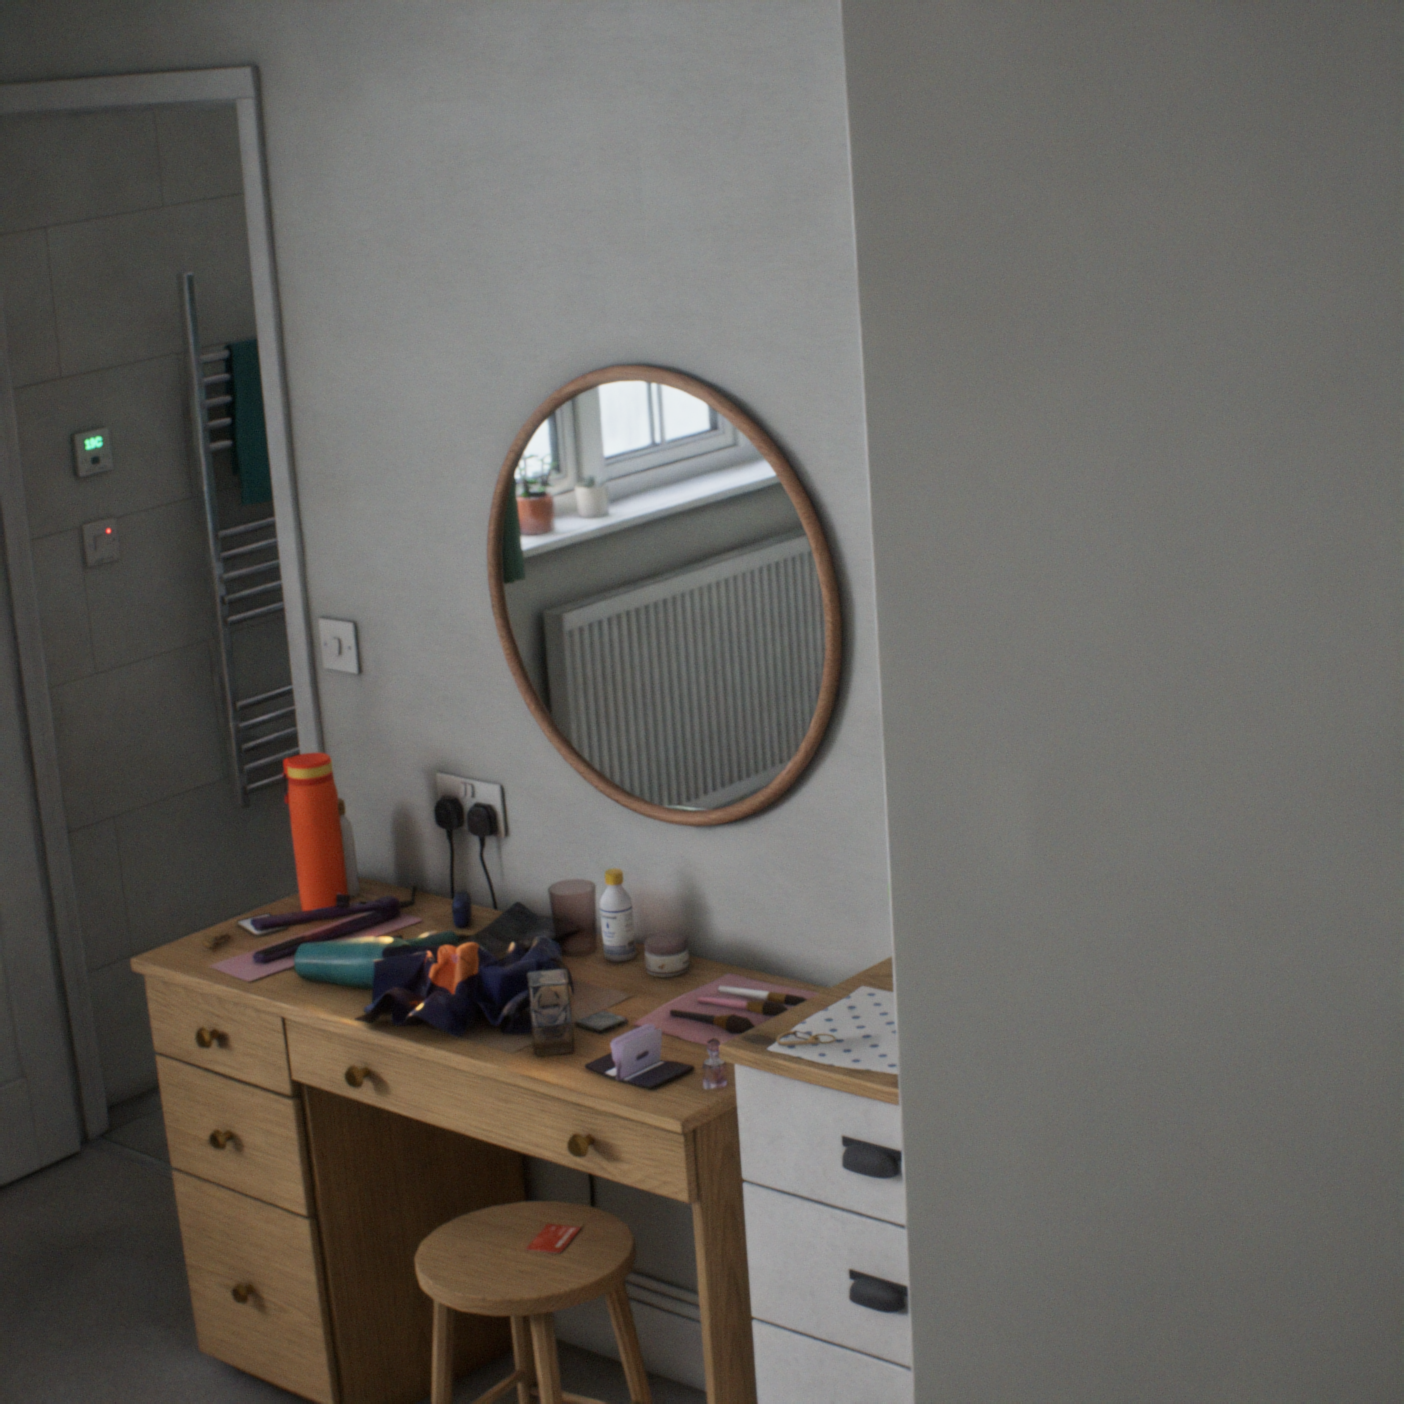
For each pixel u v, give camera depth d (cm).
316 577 462.2
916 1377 76.3
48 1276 500.9
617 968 420.2
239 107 444.9
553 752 435.5
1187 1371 70.0
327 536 457.8
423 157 422.1
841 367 380.1
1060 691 67.5
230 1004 425.7
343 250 438.7
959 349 66.9
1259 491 62.5
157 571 570.4
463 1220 411.1
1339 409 60.6
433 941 426.5
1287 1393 68.1
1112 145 62.7
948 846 71.0
